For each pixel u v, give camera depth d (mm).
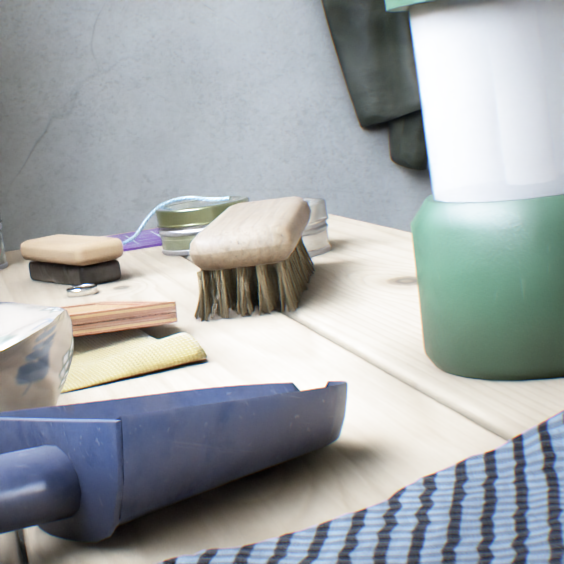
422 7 482
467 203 475
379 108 1797
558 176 457
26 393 470
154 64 1802
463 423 425
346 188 1852
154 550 353
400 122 1789
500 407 436
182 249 1009
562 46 452
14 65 1785
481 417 431
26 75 1788
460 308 477
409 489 355
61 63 1790
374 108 1802
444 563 296
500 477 349
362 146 1848
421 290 505
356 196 1855
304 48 1825
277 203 799
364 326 619
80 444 355
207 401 446
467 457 369
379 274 768
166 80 1806
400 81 1751
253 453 374
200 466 362
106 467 347
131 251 1090
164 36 1800
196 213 998
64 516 363
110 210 1815
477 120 468
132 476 346
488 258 463
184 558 323
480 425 430
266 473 408
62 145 1803
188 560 321
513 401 440
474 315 472
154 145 1812
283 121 1832
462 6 463
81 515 362
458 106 474
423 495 348
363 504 362
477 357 474
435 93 485
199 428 357
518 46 454
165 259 1001
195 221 999
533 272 454
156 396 437
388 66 1775
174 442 352
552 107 454
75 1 1783
